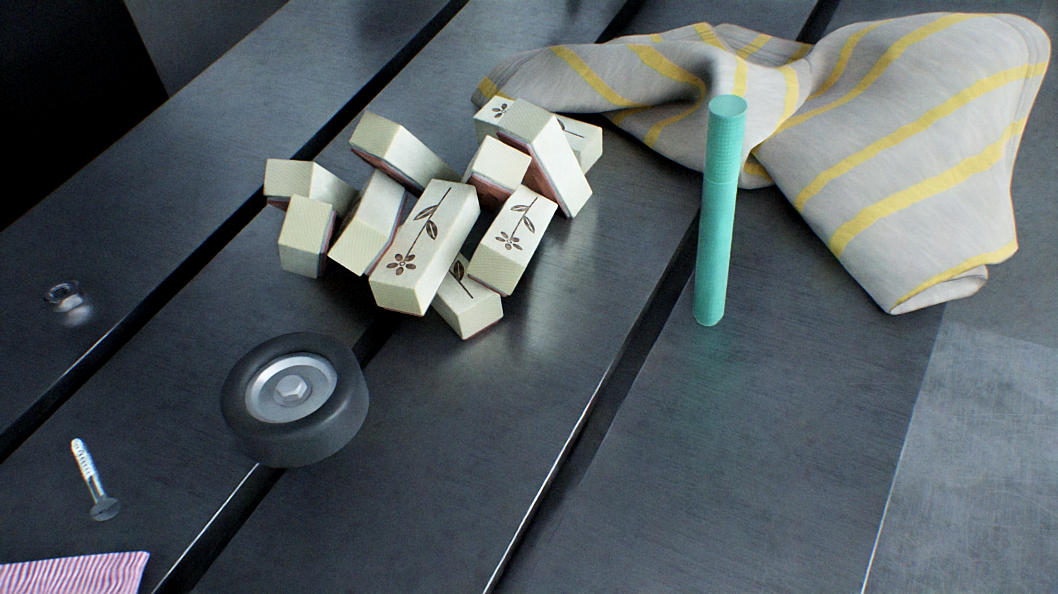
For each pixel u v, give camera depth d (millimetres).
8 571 391
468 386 439
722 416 415
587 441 439
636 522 383
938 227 456
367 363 484
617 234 501
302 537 392
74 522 408
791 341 440
